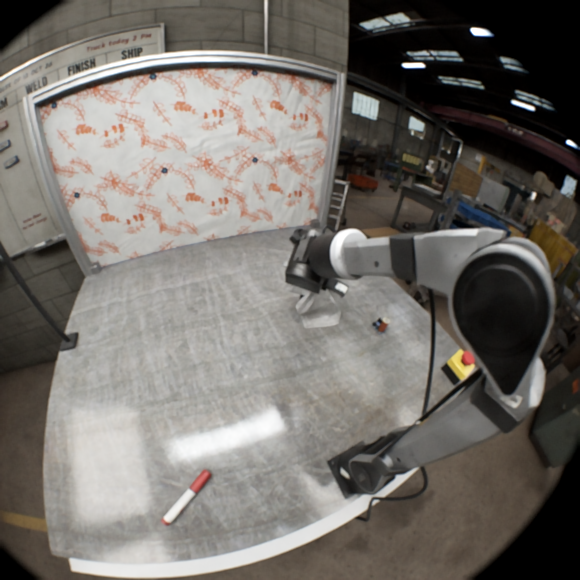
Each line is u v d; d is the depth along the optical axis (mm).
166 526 219
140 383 434
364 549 513
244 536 218
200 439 353
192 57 381
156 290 677
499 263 58
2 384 1025
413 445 143
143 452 320
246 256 822
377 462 173
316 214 1020
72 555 114
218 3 342
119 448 317
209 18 399
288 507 257
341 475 284
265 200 880
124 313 598
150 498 254
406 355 479
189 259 813
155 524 218
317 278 282
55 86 257
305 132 708
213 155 677
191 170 688
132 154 565
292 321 579
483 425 77
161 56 342
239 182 786
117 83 371
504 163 8168
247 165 747
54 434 302
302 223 1031
